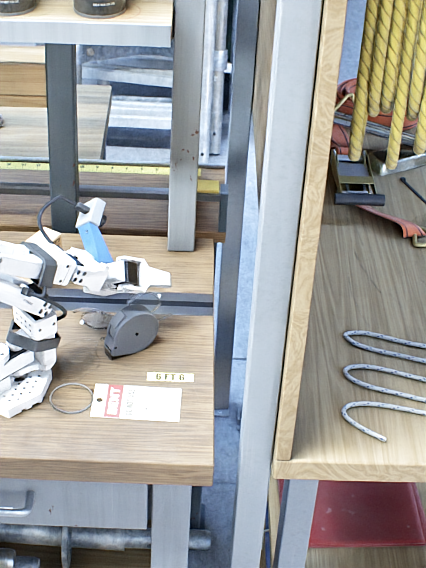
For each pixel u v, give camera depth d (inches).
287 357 50.78
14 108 84.82
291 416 52.94
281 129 44.58
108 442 54.11
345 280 66.69
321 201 45.68
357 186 74.97
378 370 60.28
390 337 62.29
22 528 76.49
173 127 61.80
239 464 56.27
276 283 49.19
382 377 59.94
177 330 61.09
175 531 58.26
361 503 72.13
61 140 65.24
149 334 59.24
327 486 73.20
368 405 57.99
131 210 72.86
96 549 80.22
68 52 61.85
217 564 90.37
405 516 71.26
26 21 53.94
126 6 56.89
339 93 84.21
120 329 57.82
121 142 143.11
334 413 57.57
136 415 55.64
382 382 59.62
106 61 147.28
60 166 66.30
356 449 55.56
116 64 147.56
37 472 53.62
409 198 74.24
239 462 56.34
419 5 43.13
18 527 76.49
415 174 76.72
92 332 60.62
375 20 43.52
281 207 46.81
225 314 97.81
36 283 52.99
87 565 79.01
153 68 145.48
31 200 73.29
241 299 118.40
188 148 62.61
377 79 44.57
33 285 54.77
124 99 138.79
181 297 63.38
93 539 76.70
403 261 68.50
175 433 54.82
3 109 84.63
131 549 80.38
